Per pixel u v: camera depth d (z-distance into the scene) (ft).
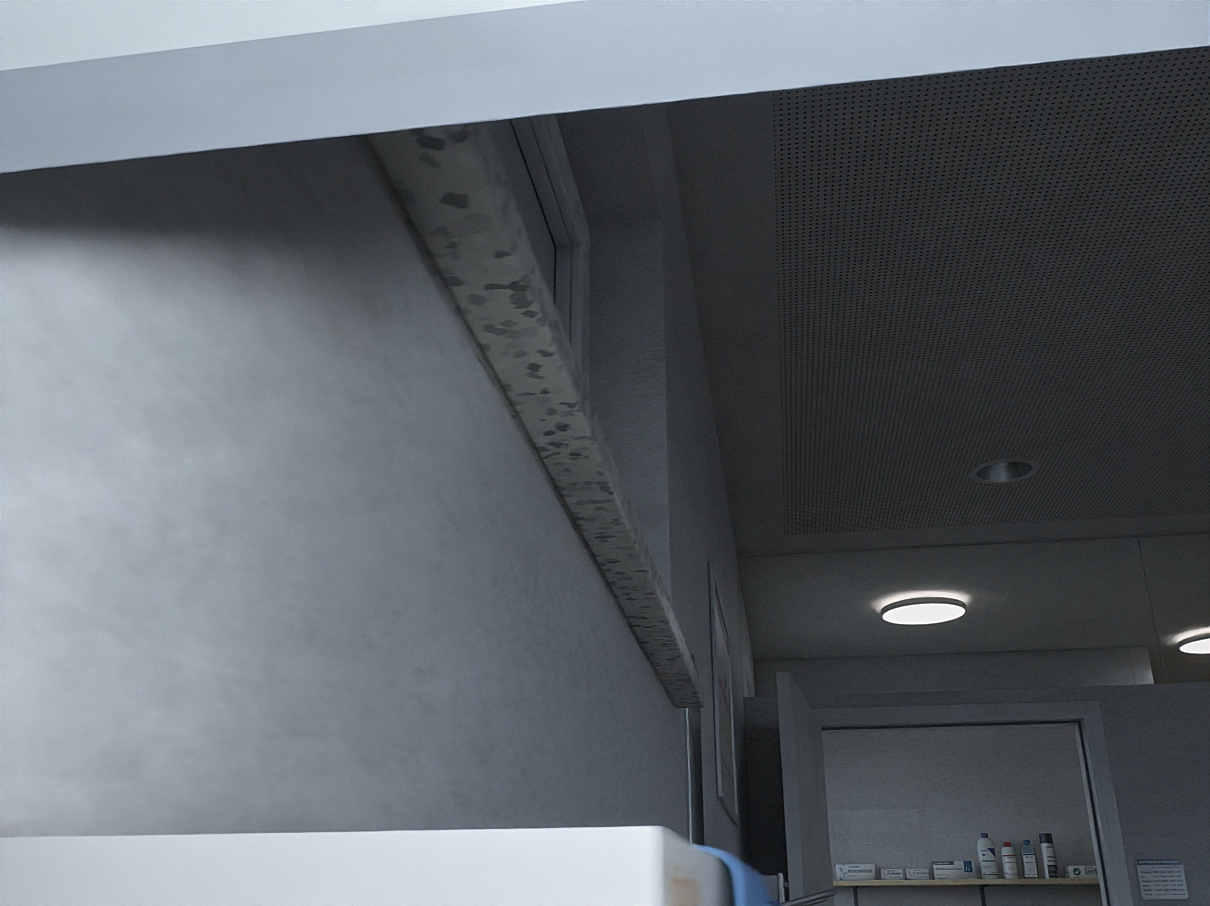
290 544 1.115
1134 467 12.383
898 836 19.798
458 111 0.424
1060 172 7.512
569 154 5.530
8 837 0.685
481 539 1.853
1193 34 0.387
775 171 7.498
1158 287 8.875
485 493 1.898
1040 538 14.657
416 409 1.548
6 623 0.695
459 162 1.440
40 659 0.725
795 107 6.910
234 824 0.966
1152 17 0.380
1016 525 14.175
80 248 0.796
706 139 7.190
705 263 8.539
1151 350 9.852
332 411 1.245
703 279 8.751
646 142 5.449
